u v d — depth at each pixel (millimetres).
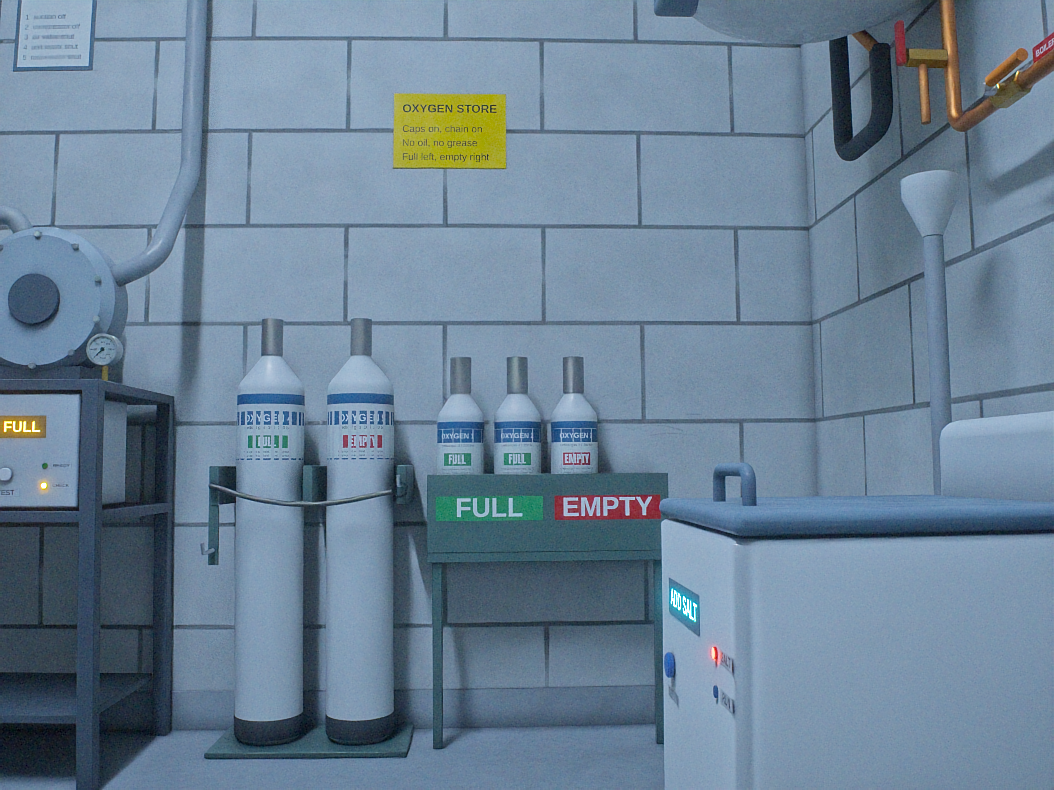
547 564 2058
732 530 671
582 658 2045
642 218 2132
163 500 1983
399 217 2106
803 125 2169
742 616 663
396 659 2026
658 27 2172
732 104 2165
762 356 2119
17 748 1833
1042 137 1222
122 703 1985
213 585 2021
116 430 1789
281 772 1715
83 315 1770
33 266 1773
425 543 2050
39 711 1625
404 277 2096
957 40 1444
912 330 1622
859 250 1854
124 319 1852
